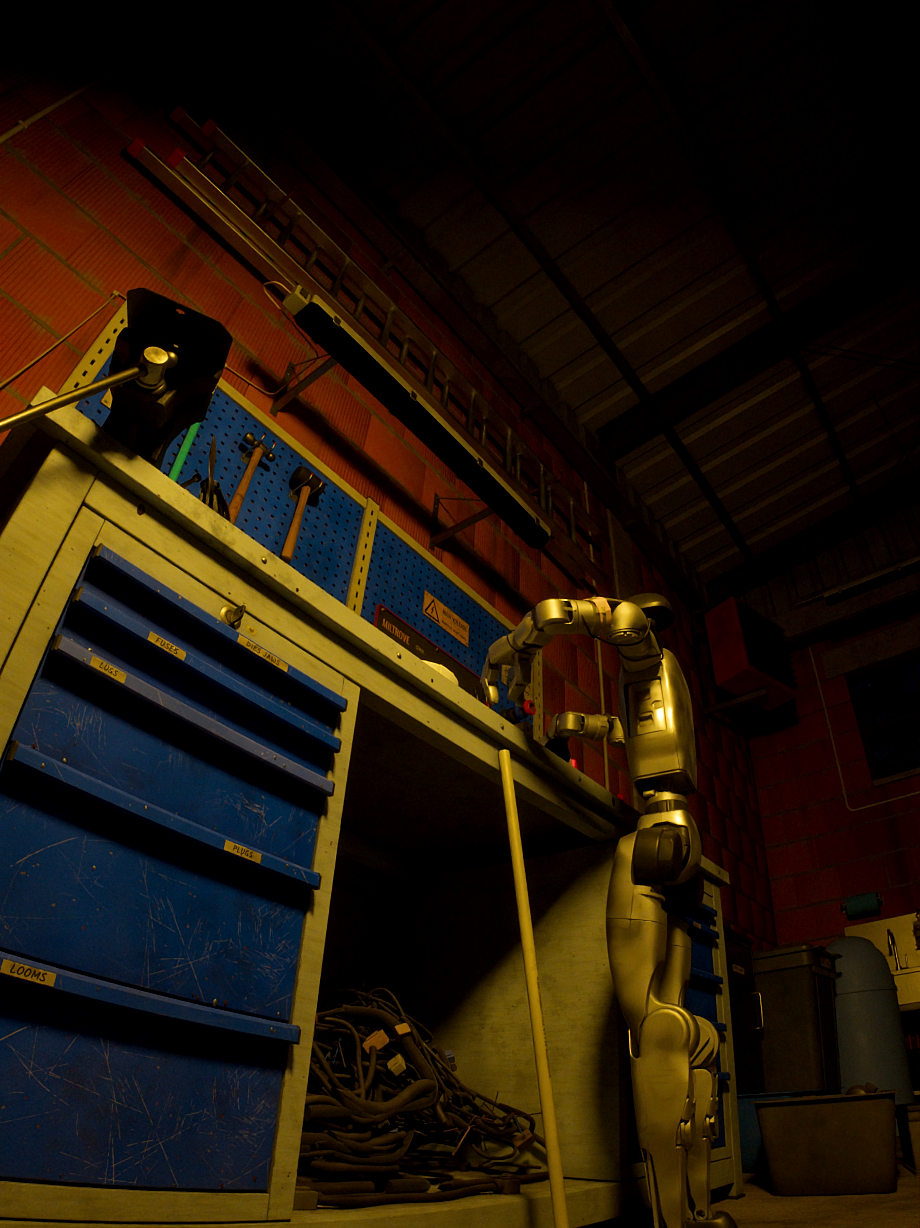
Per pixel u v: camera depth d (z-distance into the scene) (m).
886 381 4.889
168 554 0.840
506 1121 1.117
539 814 1.563
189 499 0.869
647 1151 0.912
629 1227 1.148
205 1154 0.602
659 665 1.434
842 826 4.711
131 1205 0.525
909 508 5.663
